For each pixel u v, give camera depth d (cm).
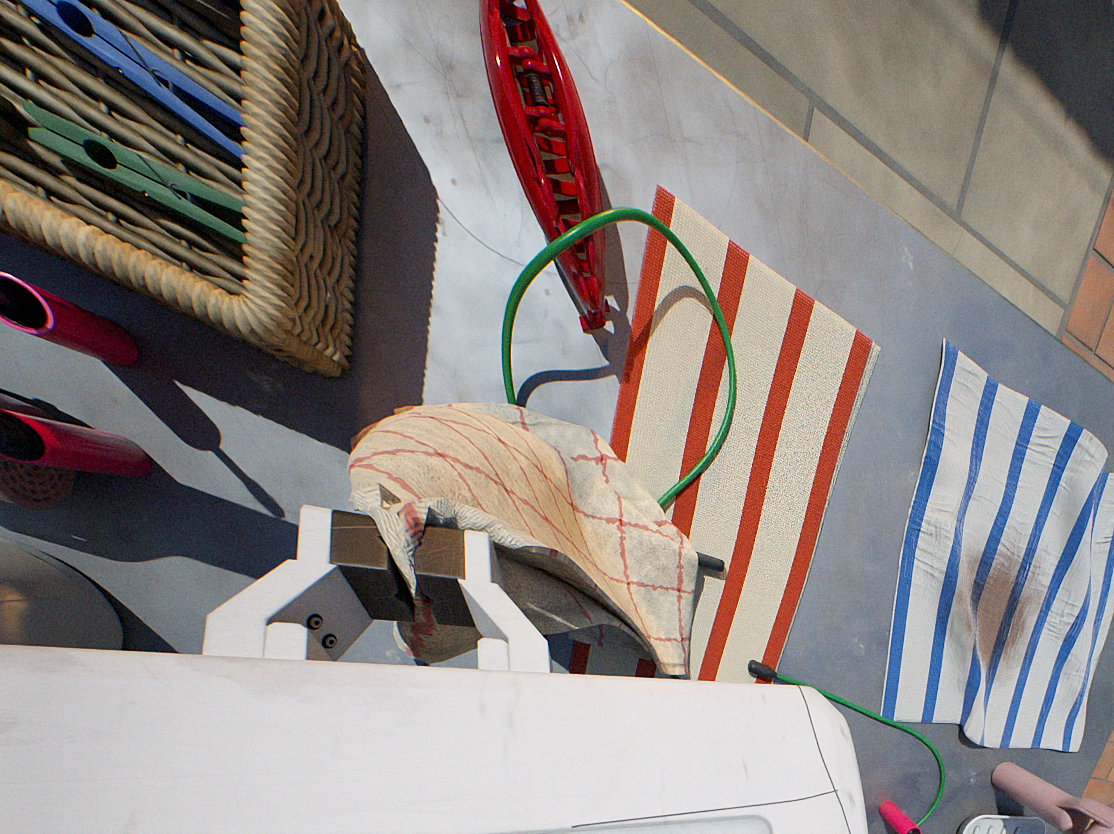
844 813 12.7
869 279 34.3
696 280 31.1
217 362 26.1
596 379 31.5
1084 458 43.6
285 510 29.2
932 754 53.7
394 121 24.9
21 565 24.9
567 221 27.5
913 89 87.8
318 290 24.3
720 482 36.1
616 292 30.2
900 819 50.5
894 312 35.7
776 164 30.3
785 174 30.7
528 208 27.6
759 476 36.8
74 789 7.7
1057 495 45.7
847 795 13.1
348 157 24.3
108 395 25.3
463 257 27.5
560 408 31.5
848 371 36.0
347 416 28.5
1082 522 45.7
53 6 19.8
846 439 37.9
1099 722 60.8
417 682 10.1
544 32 22.0
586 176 25.2
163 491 27.2
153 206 23.1
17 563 24.8
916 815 56.6
